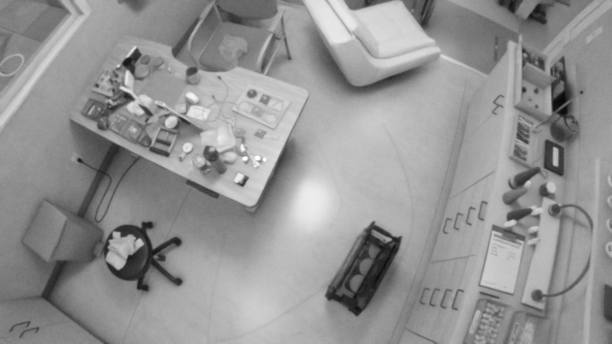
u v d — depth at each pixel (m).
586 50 1.662
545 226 1.435
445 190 2.456
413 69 2.834
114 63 1.962
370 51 2.253
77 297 2.127
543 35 3.097
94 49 1.867
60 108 1.768
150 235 2.325
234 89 1.869
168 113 1.811
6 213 1.578
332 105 2.696
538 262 1.373
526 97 1.713
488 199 1.622
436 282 1.884
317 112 2.674
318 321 2.138
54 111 1.724
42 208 1.799
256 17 2.307
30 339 1.523
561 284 1.270
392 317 2.141
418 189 2.459
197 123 1.795
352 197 2.438
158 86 1.882
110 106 1.791
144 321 2.099
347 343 2.082
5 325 1.542
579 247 1.266
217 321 2.126
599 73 1.491
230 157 1.716
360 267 2.266
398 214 2.394
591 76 1.553
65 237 1.819
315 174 2.497
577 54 1.749
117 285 2.182
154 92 1.868
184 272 2.239
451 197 2.272
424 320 1.777
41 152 1.720
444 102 2.722
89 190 2.348
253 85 1.877
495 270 1.385
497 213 1.485
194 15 2.864
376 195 2.443
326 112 2.674
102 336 2.034
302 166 2.518
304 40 2.931
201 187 1.700
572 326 1.125
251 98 1.832
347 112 2.675
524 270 1.382
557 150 1.578
